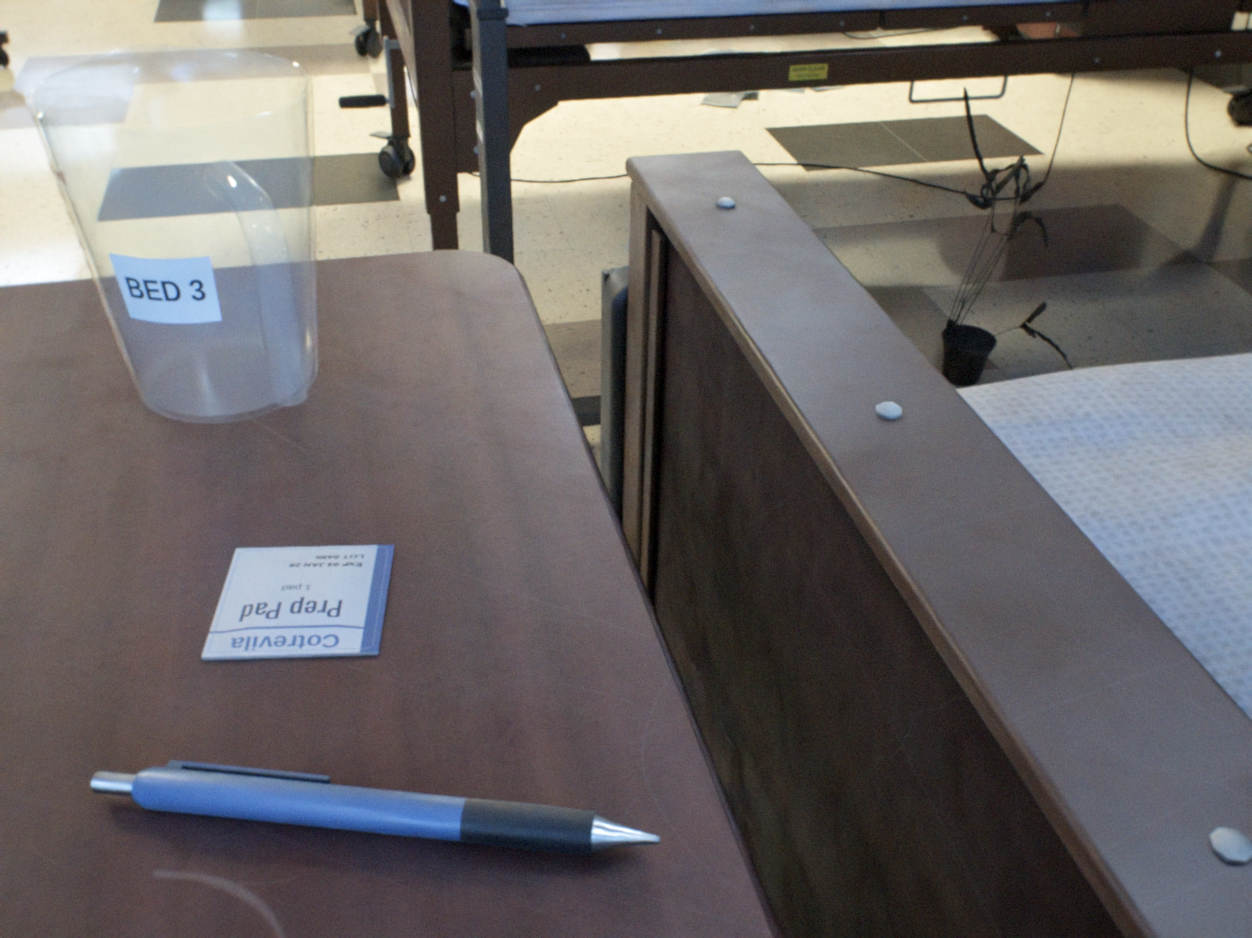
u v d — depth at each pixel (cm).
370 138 288.7
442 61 167.3
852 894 38.5
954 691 29.8
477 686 34.3
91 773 31.4
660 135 294.9
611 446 61.8
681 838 30.1
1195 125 309.8
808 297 42.0
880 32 376.1
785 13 178.0
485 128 145.0
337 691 34.0
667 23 173.8
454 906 28.4
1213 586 48.4
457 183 177.6
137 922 27.8
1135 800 24.0
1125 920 22.1
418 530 40.1
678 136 294.6
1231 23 195.5
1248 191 273.0
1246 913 21.9
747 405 43.1
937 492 32.5
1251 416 59.3
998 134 300.8
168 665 34.7
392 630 36.1
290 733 32.7
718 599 49.9
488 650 35.5
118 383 47.4
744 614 46.5
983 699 26.5
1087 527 51.4
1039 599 29.0
